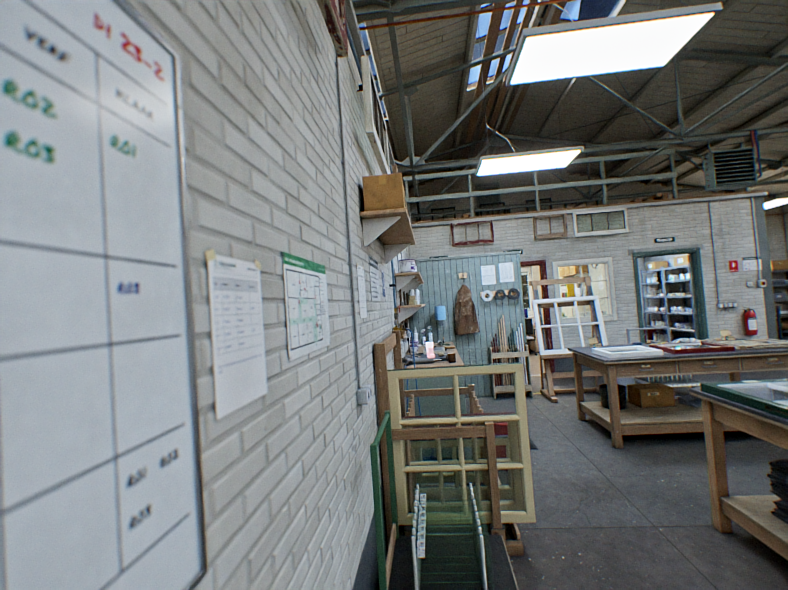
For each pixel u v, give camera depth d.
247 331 0.820
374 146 2.505
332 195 1.676
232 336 0.757
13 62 0.372
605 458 3.547
